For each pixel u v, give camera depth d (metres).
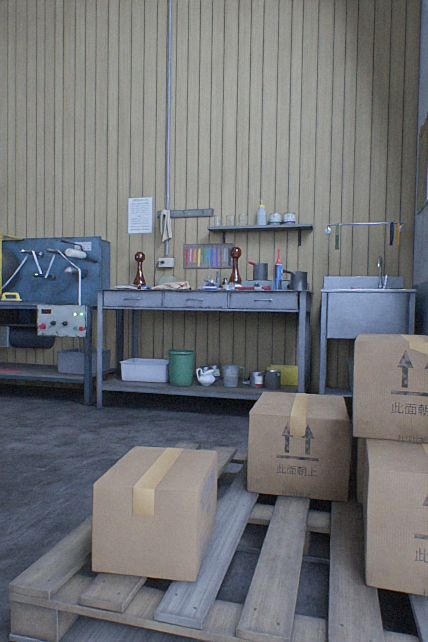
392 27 3.318
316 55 3.458
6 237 3.818
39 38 4.053
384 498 0.979
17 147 4.142
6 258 3.784
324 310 2.898
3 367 3.839
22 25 4.093
